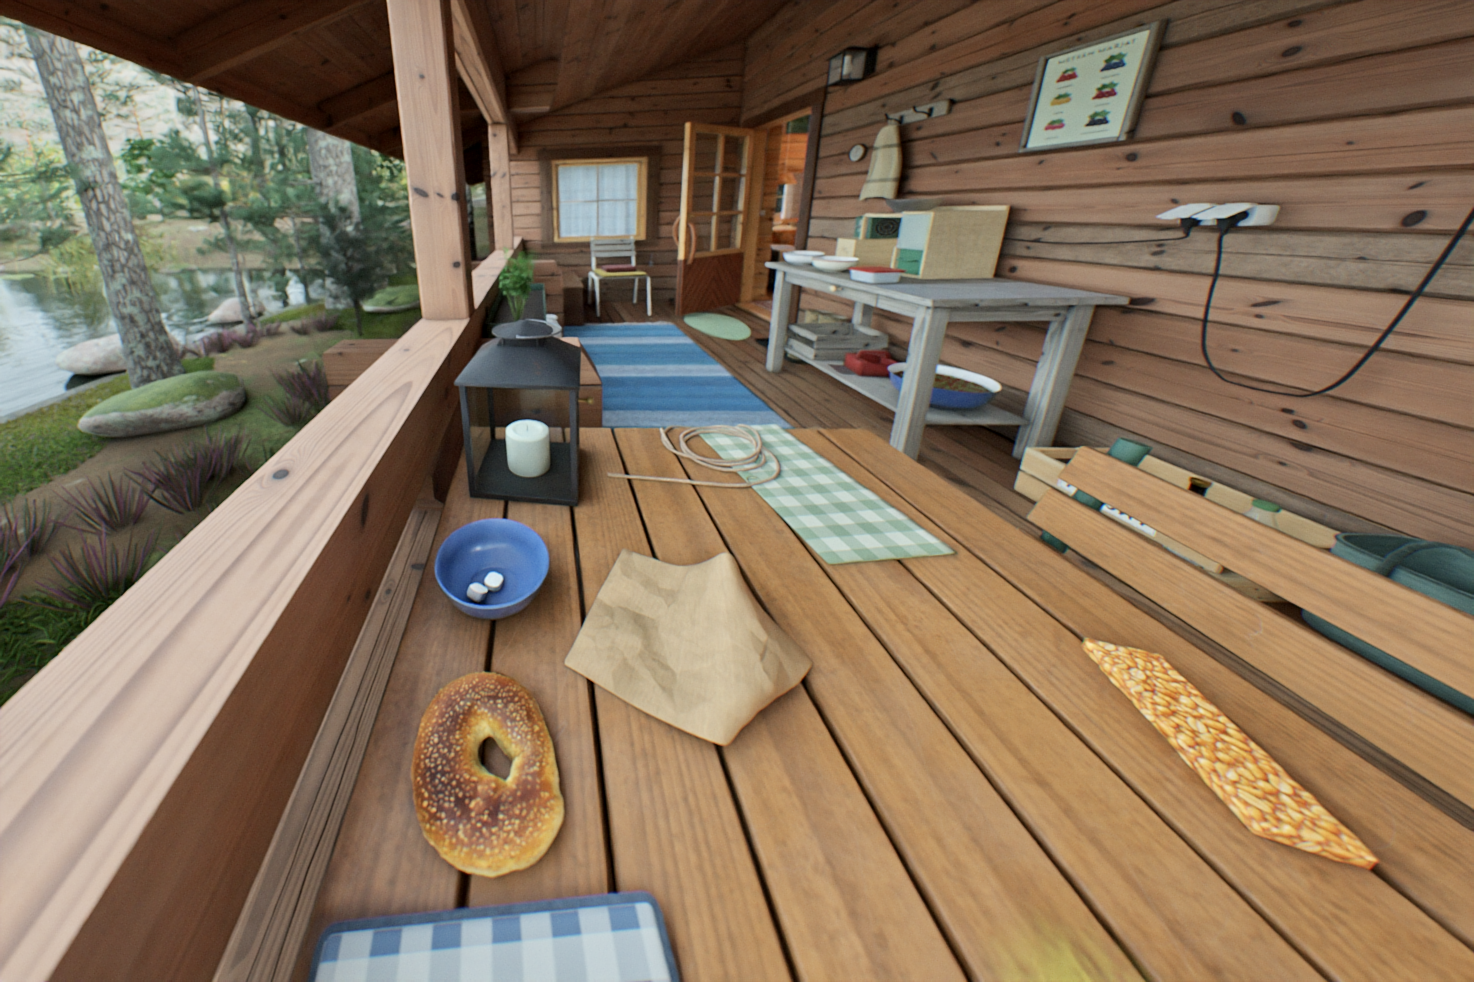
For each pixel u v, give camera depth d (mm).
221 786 216
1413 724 286
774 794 274
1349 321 955
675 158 3889
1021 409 1620
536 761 280
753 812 266
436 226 945
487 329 1186
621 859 248
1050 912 225
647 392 2157
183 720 212
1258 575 356
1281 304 1042
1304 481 1019
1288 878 234
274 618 264
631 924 220
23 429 2768
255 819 239
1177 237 1208
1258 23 1068
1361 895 228
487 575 441
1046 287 1456
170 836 187
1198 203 1167
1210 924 220
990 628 375
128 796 184
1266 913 224
